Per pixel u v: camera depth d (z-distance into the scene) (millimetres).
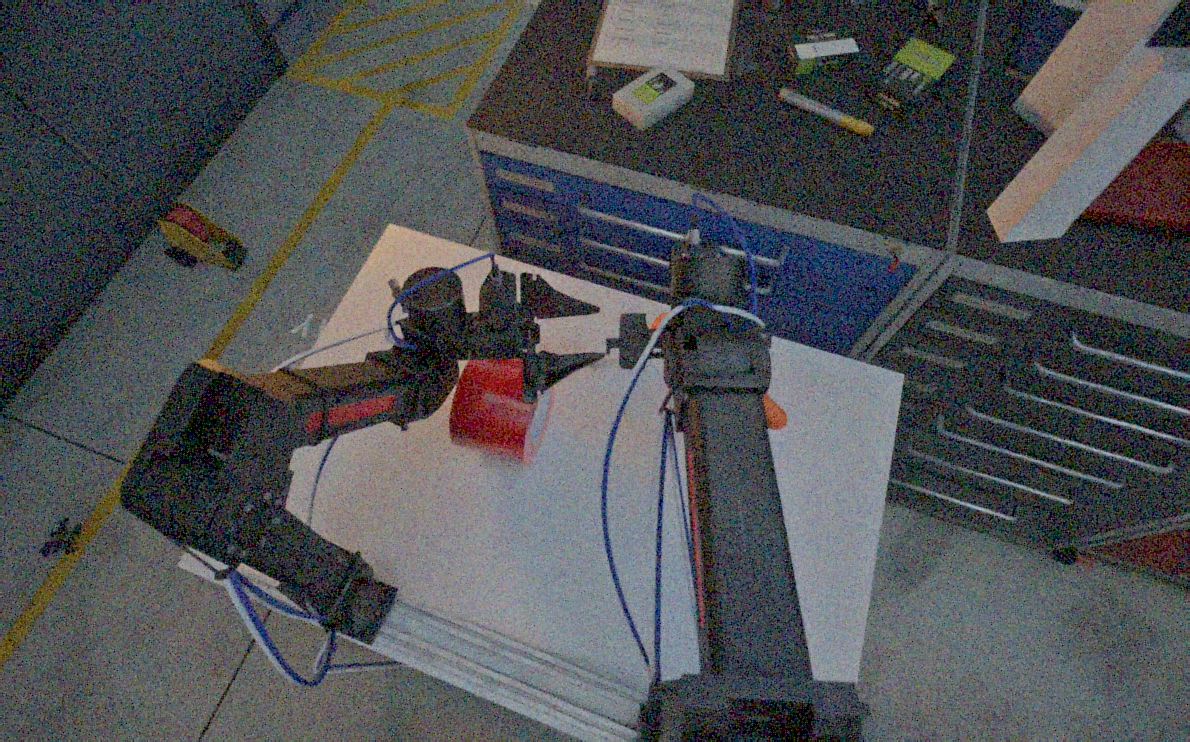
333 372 514
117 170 1923
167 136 2048
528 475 822
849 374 877
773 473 371
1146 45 927
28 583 1600
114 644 1531
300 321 1931
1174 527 1199
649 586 413
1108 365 868
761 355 426
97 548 1636
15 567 1619
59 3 1635
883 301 918
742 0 1018
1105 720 1415
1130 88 621
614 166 871
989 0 1005
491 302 594
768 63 950
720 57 952
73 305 1922
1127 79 620
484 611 749
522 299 713
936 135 878
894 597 1540
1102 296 764
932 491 1375
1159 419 932
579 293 946
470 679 699
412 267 975
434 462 833
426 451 840
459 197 2137
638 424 851
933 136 877
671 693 337
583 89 934
